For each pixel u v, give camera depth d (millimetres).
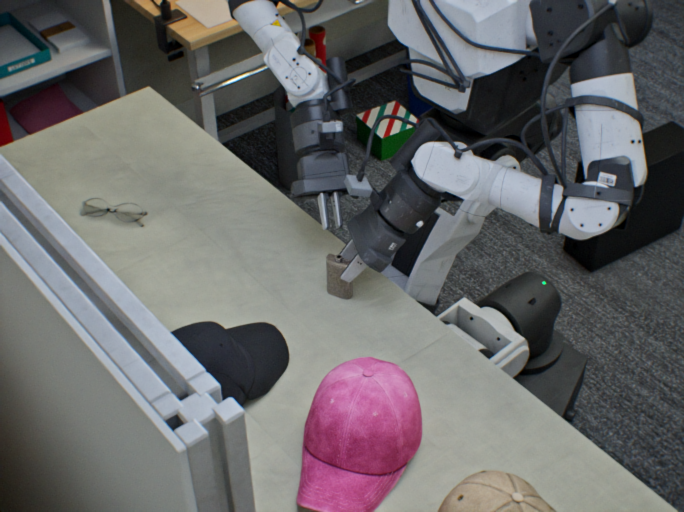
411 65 1735
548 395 2353
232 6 1838
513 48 1571
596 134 1496
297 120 1766
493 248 2990
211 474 593
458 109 1705
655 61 3747
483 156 1837
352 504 1421
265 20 1817
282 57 1769
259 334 1646
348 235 3040
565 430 1558
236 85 3508
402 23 1680
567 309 2799
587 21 1434
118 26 3088
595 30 1460
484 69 1595
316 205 3147
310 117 1753
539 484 1485
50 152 2108
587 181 1500
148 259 1859
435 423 1571
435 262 1899
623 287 2861
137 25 3129
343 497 1421
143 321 636
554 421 1571
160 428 574
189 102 3415
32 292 675
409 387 1491
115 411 635
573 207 1503
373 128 1620
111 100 2814
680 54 3781
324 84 1777
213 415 582
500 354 2224
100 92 2857
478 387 1623
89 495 835
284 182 3202
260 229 1918
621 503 1459
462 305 2338
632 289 2855
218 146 2117
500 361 2226
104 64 2739
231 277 1820
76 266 679
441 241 1839
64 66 2594
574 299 2828
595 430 2489
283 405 1601
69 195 2001
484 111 1694
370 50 3828
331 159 1761
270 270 1833
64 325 643
